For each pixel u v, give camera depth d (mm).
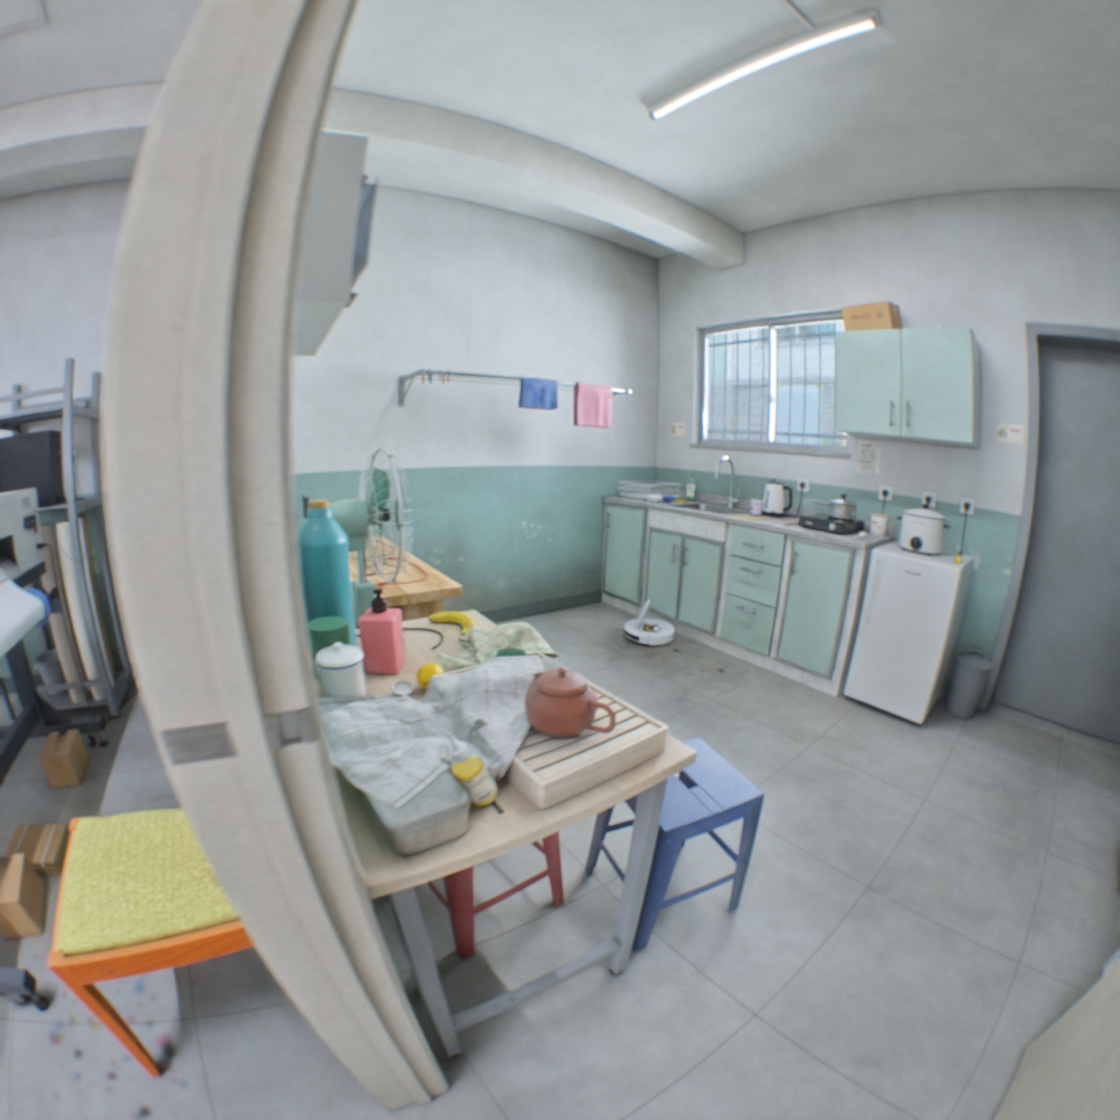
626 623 3250
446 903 957
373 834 537
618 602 3775
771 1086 532
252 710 311
